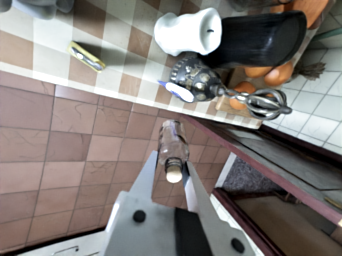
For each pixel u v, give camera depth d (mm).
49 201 1130
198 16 197
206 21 207
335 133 1181
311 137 1272
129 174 1326
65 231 1278
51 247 1184
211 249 70
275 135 1461
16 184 1007
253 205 2195
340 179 932
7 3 163
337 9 878
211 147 1644
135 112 1134
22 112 880
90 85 275
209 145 1618
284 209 2381
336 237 2148
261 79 430
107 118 1066
